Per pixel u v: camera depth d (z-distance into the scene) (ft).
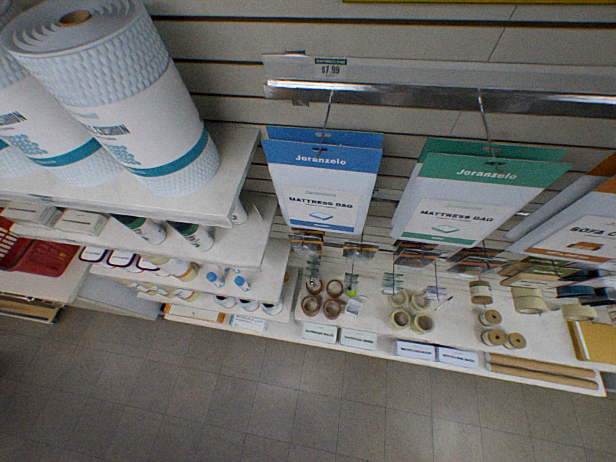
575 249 1.970
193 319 6.164
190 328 6.707
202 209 1.868
